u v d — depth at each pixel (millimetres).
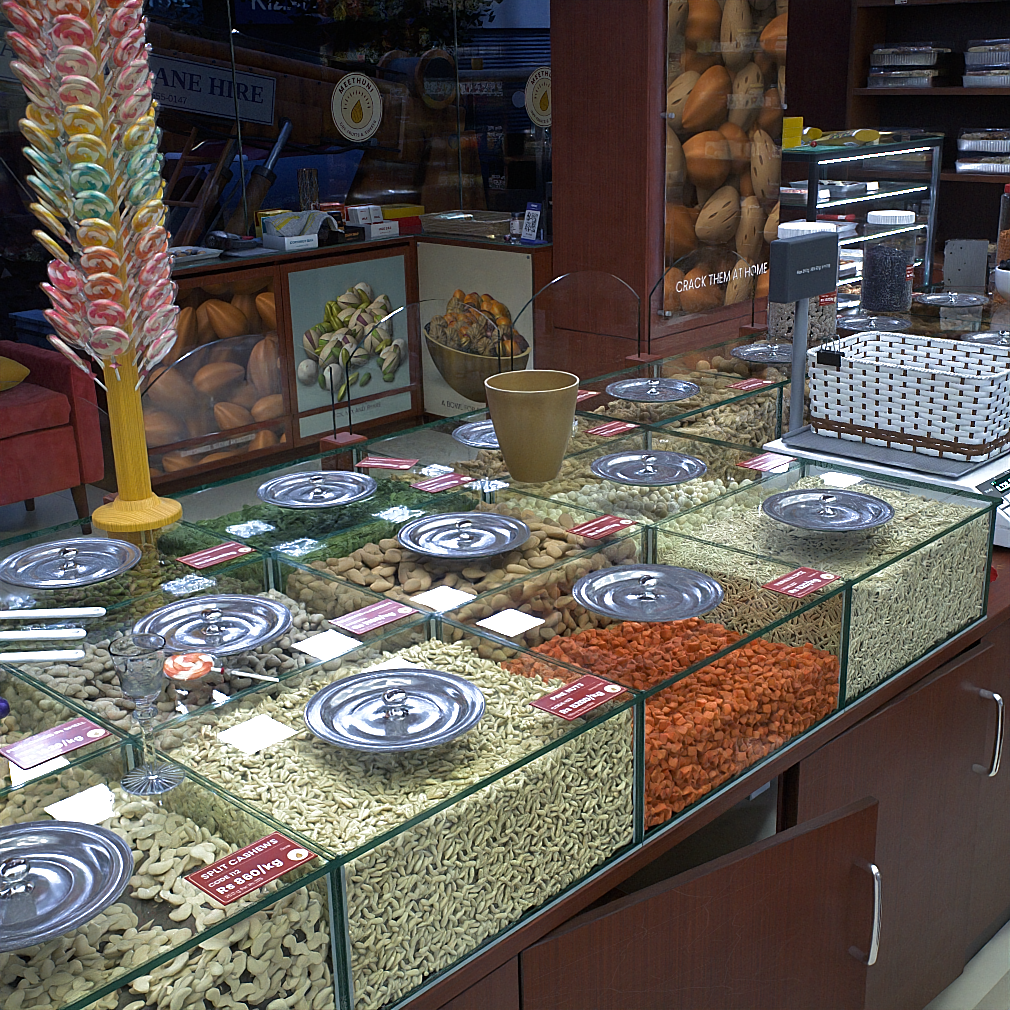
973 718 2062
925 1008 2295
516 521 1959
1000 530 2334
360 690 1461
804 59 7895
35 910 1099
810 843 1585
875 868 1618
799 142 5775
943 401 2416
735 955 1564
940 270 7169
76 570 1831
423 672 1485
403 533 1921
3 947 1040
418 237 5639
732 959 1563
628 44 4789
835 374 2548
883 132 6225
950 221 7511
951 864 2122
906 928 2060
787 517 1980
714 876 1509
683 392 2720
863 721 1829
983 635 2075
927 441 2462
